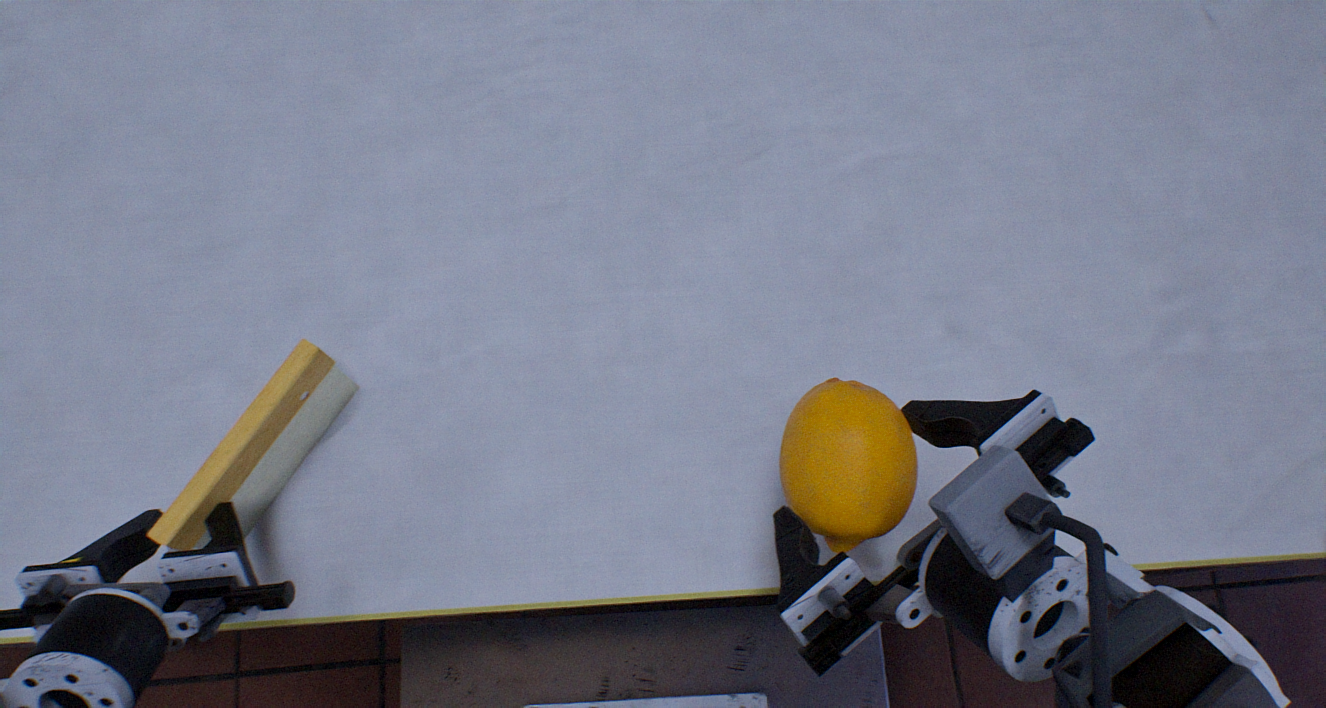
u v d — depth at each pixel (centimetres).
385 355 70.5
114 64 77.5
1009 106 77.8
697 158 75.9
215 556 51.1
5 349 70.1
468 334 71.1
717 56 78.7
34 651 45.4
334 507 67.1
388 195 74.4
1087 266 73.7
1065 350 71.6
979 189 75.5
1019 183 75.7
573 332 71.3
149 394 69.3
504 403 69.6
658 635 87.5
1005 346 71.6
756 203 74.8
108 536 55.8
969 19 80.2
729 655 87.1
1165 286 73.3
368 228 73.5
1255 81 78.9
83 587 49.6
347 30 78.8
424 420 69.1
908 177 75.7
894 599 43.2
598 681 86.2
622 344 71.1
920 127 77.1
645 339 71.3
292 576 65.7
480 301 71.9
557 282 72.5
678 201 74.7
